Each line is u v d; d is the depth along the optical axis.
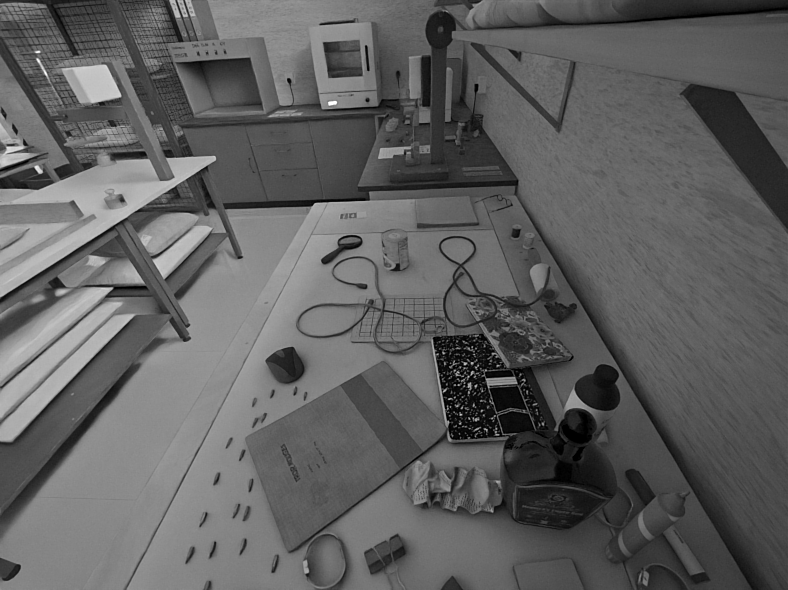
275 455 0.563
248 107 3.327
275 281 0.987
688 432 0.539
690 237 0.530
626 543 0.393
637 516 0.372
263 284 2.452
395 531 0.474
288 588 0.432
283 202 3.536
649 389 0.630
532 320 0.765
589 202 0.843
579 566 0.432
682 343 0.549
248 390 0.683
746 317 0.440
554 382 0.655
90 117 1.744
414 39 3.108
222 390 0.685
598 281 0.806
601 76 0.781
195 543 0.477
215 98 3.426
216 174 3.322
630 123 0.676
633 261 0.672
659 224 0.598
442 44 1.206
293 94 3.435
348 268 1.021
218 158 3.223
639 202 0.651
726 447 0.472
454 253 1.053
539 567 0.426
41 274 1.249
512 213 1.251
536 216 1.229
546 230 1.133
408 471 0.529
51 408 1.419
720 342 0.479
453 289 0.908
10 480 1.185
